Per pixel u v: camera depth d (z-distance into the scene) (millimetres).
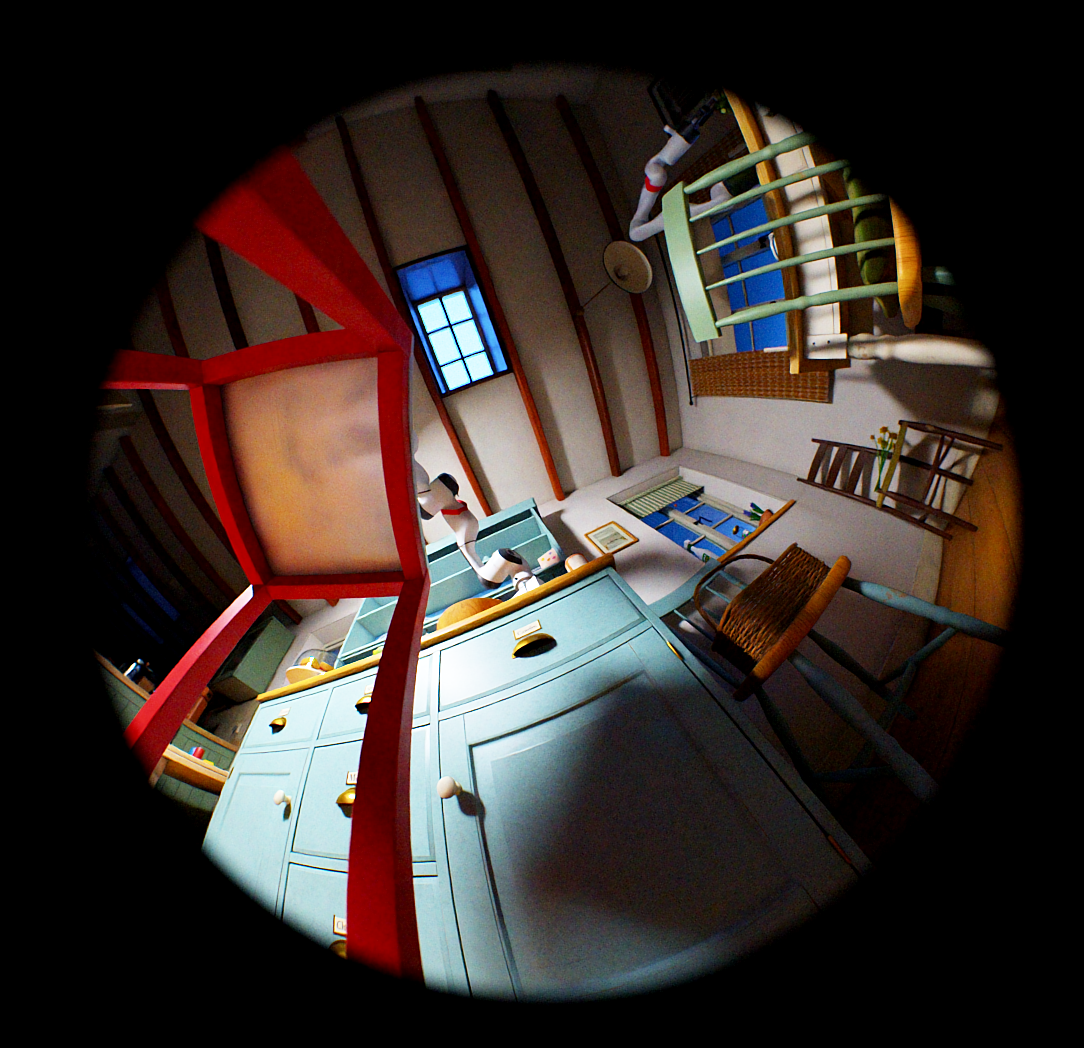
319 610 1860
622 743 270
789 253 234
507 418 1793
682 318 1557
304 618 1816
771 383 1129
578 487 2278
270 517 257
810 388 905
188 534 948
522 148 623
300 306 781
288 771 241
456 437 1646
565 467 2145
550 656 442
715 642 485
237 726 651
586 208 1051
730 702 257
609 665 389
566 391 1835
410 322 1174
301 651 1360
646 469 2213
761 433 1479
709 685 293
